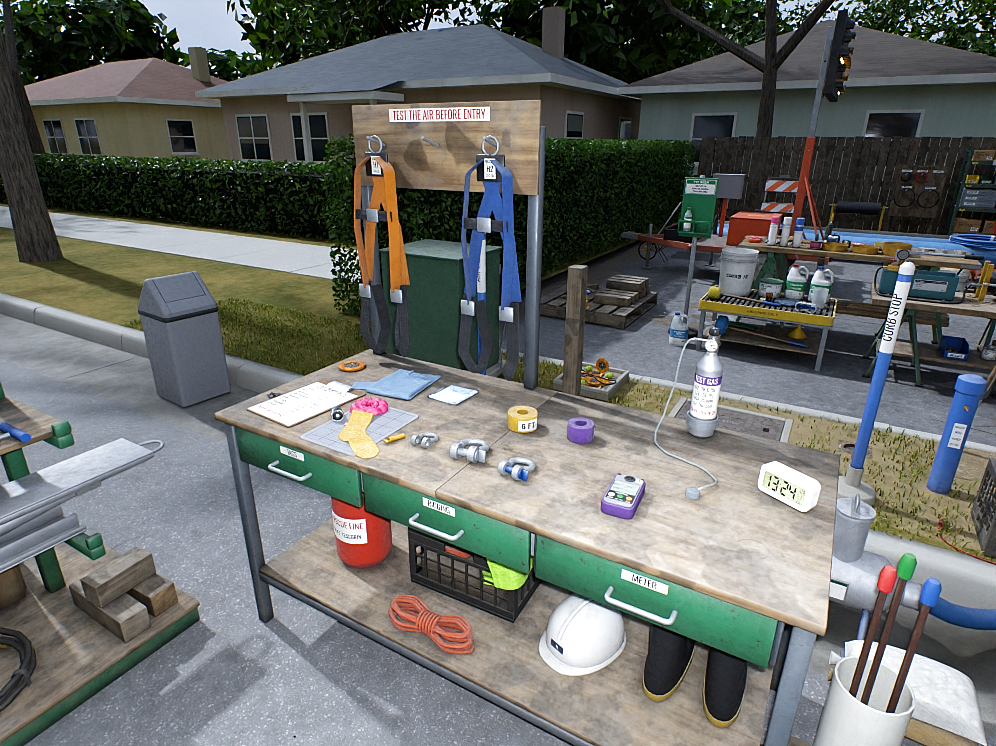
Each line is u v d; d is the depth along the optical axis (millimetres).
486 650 1763
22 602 2132
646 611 1267
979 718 1675
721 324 4923
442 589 1971
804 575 1187
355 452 1631
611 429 1785
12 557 1809
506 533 1405
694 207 5091
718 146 11982
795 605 1110
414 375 2179
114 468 1988
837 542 2086
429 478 1519
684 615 1221
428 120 1927
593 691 1634
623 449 1669
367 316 2256
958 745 1695
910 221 10770
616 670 1699
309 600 1978
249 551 2070
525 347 2023
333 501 2019
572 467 1575
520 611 1901
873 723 1370
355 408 1856
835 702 1443
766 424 3424
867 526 2031
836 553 2096
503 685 1650
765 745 1232
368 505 1639
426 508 1522
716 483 1506
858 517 2006
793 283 4915
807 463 1603
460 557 1887
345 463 1614
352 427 1771
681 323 5137
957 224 9972
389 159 2054
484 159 1812
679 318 5136
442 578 2001
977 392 2556
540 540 1358
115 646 1950
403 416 1853
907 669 1338
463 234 1900
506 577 1789
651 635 1562
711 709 1536
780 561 1226
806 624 1078
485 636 1812
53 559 2155
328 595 1971
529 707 1587
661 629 1521
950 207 10416
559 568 1355
